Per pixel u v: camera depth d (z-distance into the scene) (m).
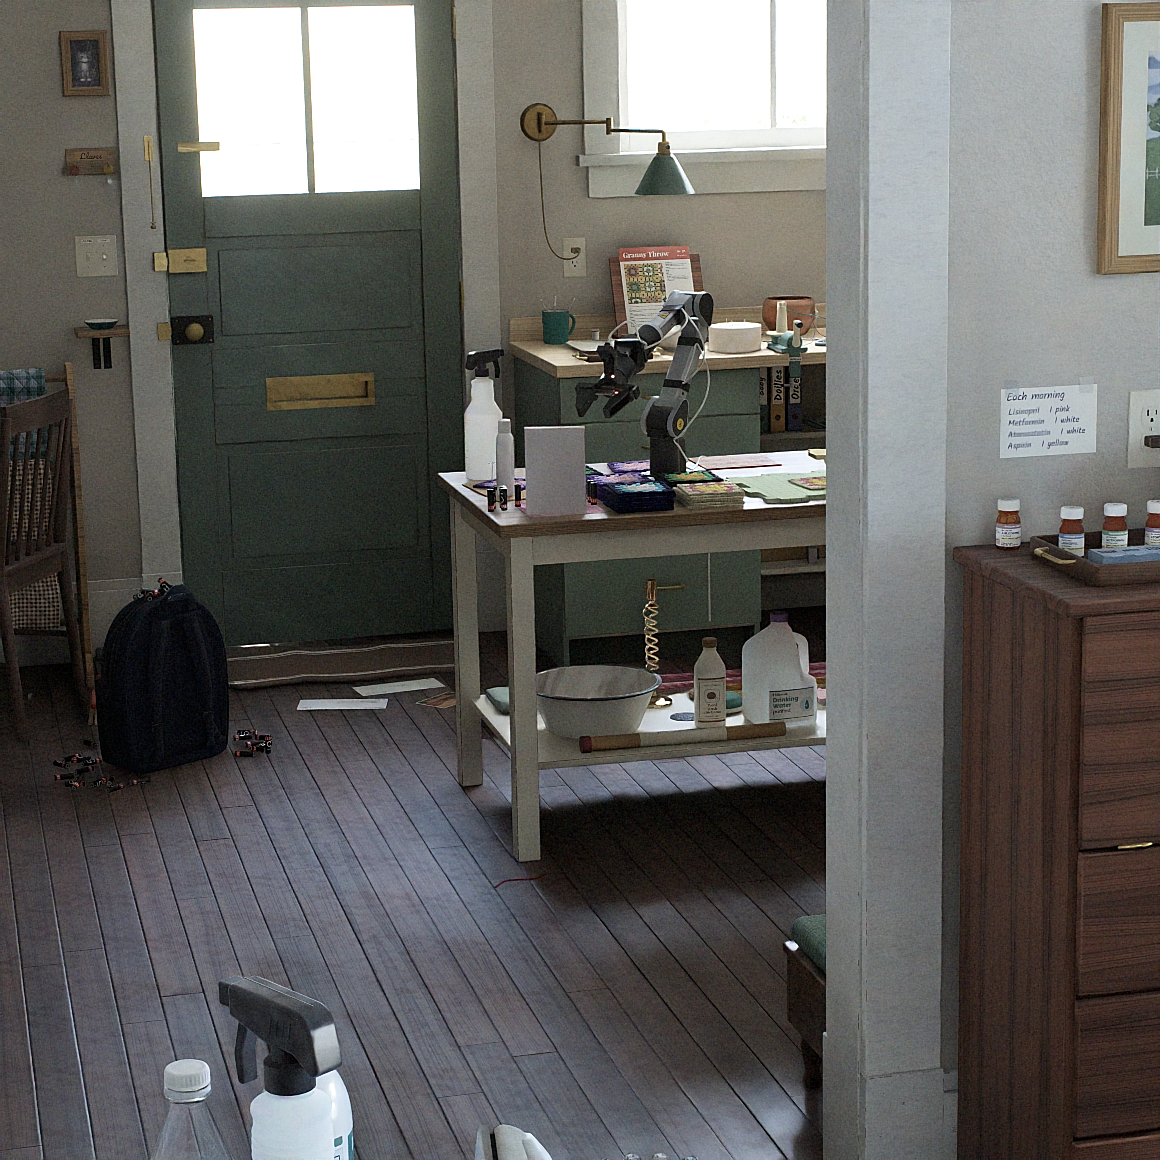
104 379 7.479
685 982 4.965
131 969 5.095
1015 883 3.639
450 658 7.518
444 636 7.836
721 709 5.922
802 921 4.397
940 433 3.701
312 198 7.503
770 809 6.046
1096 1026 3.503
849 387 3.719
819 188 7.871
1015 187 3.676
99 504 7.547
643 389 7.259
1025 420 3.749
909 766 3.793
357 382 7.687
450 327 7.677
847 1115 3.956
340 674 7.359
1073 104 3.672
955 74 3.621
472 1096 4.454
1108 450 3.792
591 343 7.488
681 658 7.505
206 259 7.441
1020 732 3.585
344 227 7.542
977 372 3.717
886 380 3.664
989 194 3.668
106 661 6.391
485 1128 1.494
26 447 6.712
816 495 5.736
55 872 5.696
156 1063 4.626
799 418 7.756
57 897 5.530
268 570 7.689
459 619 6.190
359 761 6.513
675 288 7.692
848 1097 3.945
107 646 6.399
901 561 3.725
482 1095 4.458
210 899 5.497
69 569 7.042
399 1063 4.603
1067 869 3.467
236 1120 4.376
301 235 7.526
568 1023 4.772
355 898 5.484
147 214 7.396
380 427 7.686
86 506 7.538
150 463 7.539
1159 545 3.535
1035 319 3.723
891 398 3.672
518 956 5.122
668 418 5.959
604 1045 4.666
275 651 7.643
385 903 5.449
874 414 3.670
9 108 7.266
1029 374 3.738
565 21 7.599
